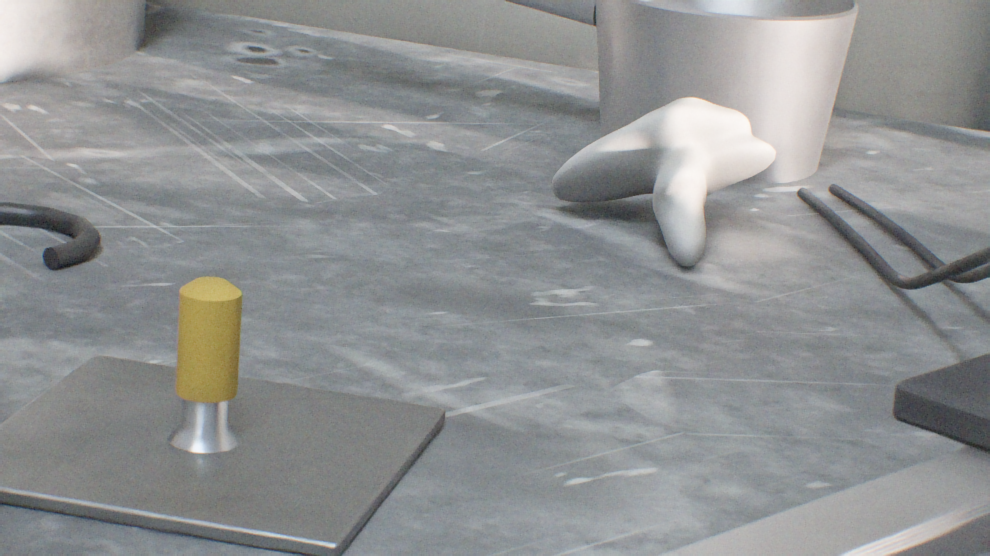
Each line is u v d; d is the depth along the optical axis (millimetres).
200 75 722
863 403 480
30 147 624
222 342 414
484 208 601
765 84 635
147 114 669
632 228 594
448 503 413
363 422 439
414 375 475
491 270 549
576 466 434
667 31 633
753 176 646
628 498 421
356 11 813
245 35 786
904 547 305
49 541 384
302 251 552
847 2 664
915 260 586
